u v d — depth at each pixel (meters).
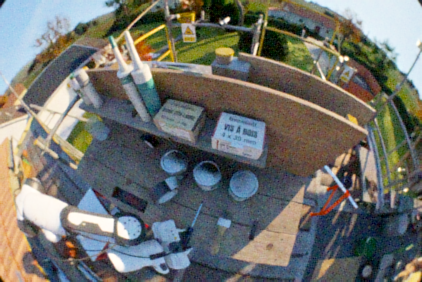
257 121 0.398
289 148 0.475
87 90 0.445
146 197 0.592
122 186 0.613
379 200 0.802
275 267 0.981
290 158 0.527
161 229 0.435
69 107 0.769
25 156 1.505
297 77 0.366
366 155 1.070
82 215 0.234
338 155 0.390
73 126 7.094
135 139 0.748
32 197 0.153
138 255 0.304
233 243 0.494
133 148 0.720
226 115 0.409
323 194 1.327
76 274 0.632
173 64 0.844
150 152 0.707
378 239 0.772
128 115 0.512
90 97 0.479
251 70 0.414
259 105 0.366
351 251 0.860
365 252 0.637
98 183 0.613
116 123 0.812
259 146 0.358
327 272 0.803
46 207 0.177
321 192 1.342
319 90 0.363
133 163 0.676
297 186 0.604
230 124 0.393
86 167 0.656
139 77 0.313
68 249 0.777
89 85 0.442
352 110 0.344
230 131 0.381
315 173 1.468
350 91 1.410
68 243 0.834
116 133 0.773
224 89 0.361
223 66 0.375
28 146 1.720
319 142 0.385
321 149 0.407
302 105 0.306
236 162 0.676
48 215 0.171
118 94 0.544
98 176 0.633
